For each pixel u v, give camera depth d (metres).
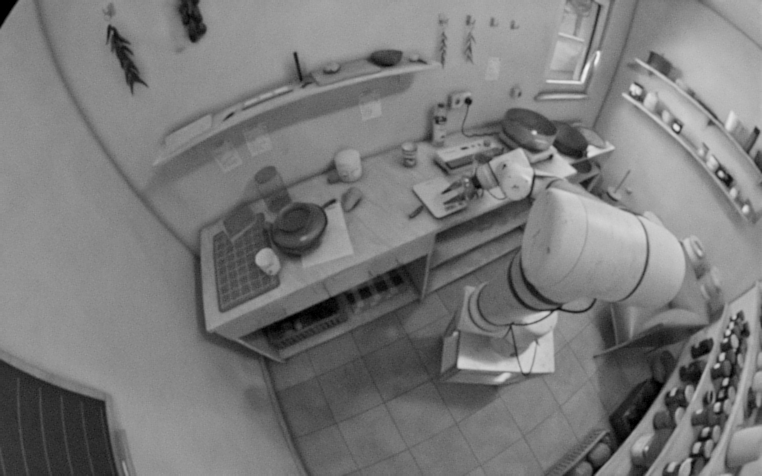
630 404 1.143
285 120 0.970
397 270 1.853
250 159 1.029
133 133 0.606
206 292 0.960
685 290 1.038
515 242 1.940
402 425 1.413
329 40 0.762
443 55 0.982
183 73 0.576
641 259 0.231
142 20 0.312
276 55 0.722
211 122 0.735
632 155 1.741
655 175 1.574
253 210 1.187
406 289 1.776
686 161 1.176
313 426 1.413
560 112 1.671
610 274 0.248
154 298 0.763
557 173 1.265
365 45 0.838
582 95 1.572
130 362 0.506
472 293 0.781
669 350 1.310
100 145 0.523
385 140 1.308
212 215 1.137
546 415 1.358
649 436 0.743
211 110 0.758
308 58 0.791
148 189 0.820
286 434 1.325
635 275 0.237
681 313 0.931
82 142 0.409
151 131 0.657
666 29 0.648
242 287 0.964
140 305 0.661
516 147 1.321
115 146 0.582
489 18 0.868
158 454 0.420
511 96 1.356
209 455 0.637
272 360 1.637
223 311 0.911
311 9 0.624
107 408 0.324
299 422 1.423
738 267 0.856
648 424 0.840
